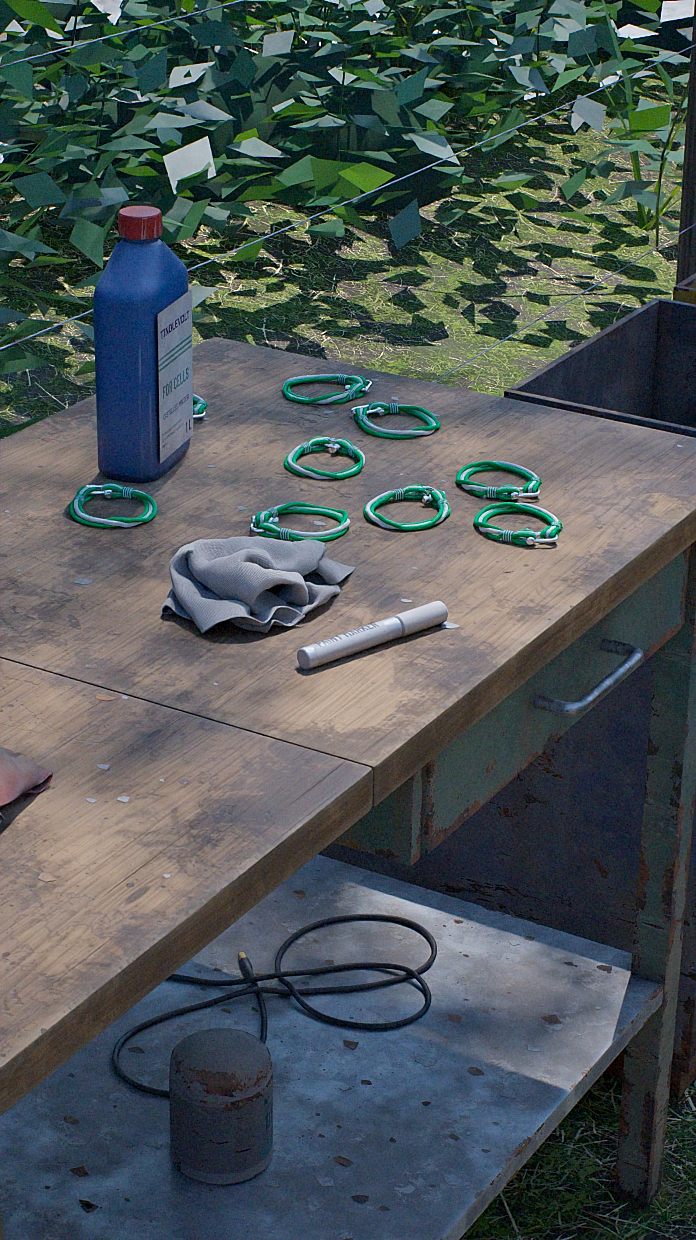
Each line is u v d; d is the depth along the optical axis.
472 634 1.931
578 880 2.726
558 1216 2.610
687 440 2.327
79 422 2.343
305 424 2.348
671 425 3.079
